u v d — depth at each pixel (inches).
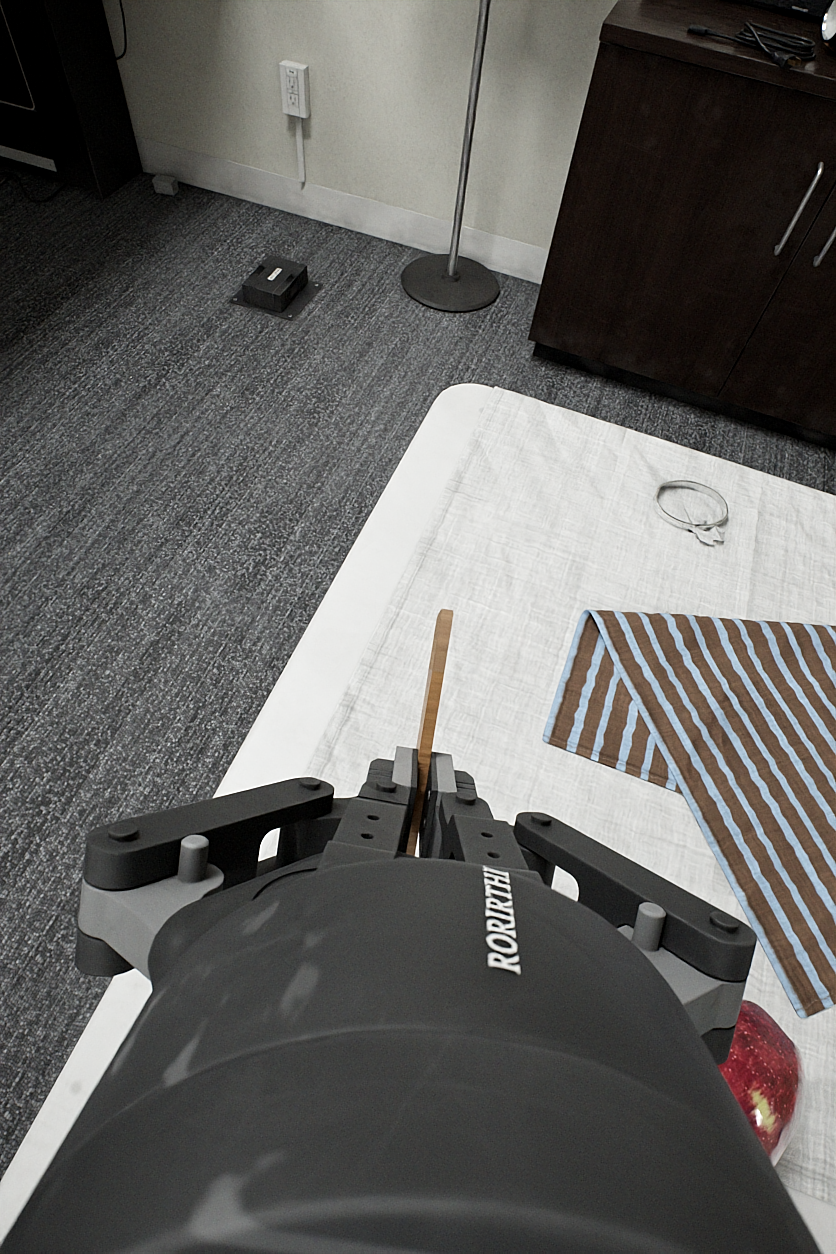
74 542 55.19
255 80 74.37
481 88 67.64
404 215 80.66
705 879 16.43
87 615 51.70
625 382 72.28
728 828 17.10
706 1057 2.58
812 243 54.22
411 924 2.55
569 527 22.11
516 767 17.55
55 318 70.08
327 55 70.00
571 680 19.00
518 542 21.58
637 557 21.70
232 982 2.44
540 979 2.33
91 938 4.68
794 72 46.08
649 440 24.58
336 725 17.74
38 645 49.99
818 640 20.10
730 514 23.11
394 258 81.50
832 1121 13.99
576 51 62.62
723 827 17.10
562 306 65.97
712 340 63.40
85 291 72.92
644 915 4.99
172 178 84.25
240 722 48.24
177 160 84.92
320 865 4.29
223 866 5.35
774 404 66.22
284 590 54.51
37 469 58.97
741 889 16.34
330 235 83.02
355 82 71.13
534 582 20.79
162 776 45.68
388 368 70.31
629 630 19.84
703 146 51.66
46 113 76.90
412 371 70.39
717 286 59.42
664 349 65.79
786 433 70.31
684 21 49.21
